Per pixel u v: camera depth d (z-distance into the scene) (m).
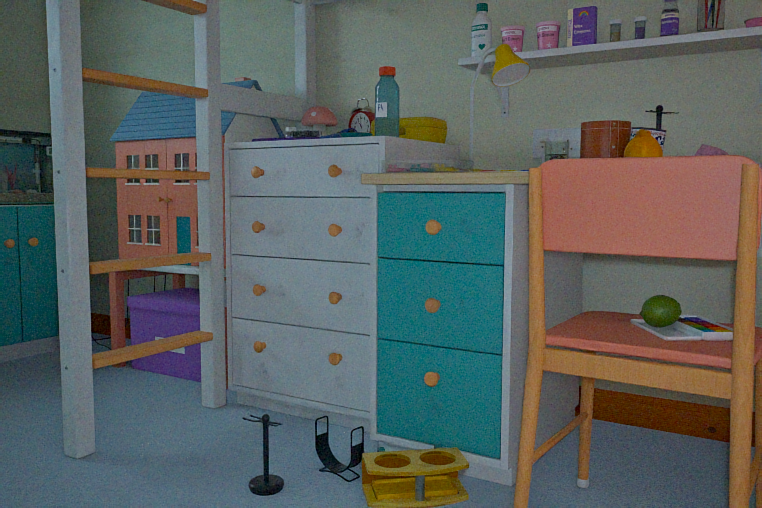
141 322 2.505
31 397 2.189
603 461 1.685
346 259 1.841
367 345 1.827
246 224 2.019
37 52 3.055
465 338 1.536
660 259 1.887
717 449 1.767
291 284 1.947
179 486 1.534
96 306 3.195
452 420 1.569
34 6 3.033
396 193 1.601
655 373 1.118
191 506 1.437
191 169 2.321
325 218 1.868
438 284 1.561
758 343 1.181
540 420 1.682
